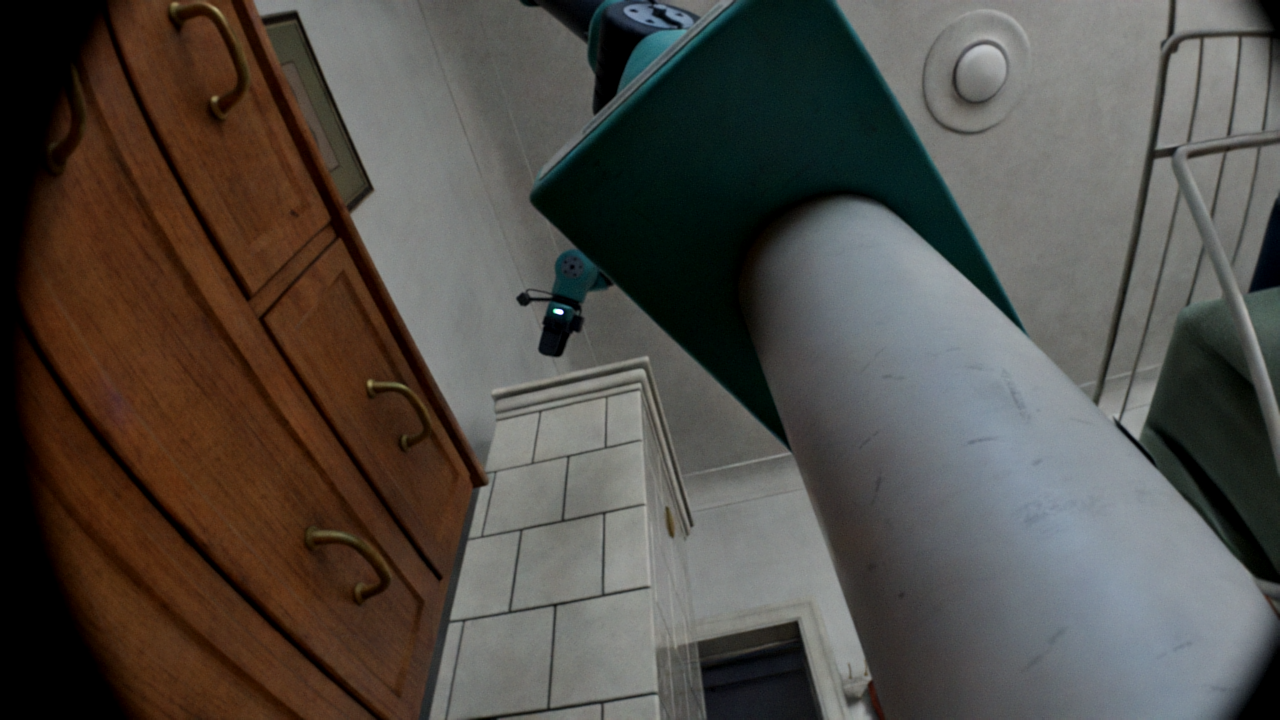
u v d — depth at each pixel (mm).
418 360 741
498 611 1295
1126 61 2805
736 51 434
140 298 360
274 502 453
